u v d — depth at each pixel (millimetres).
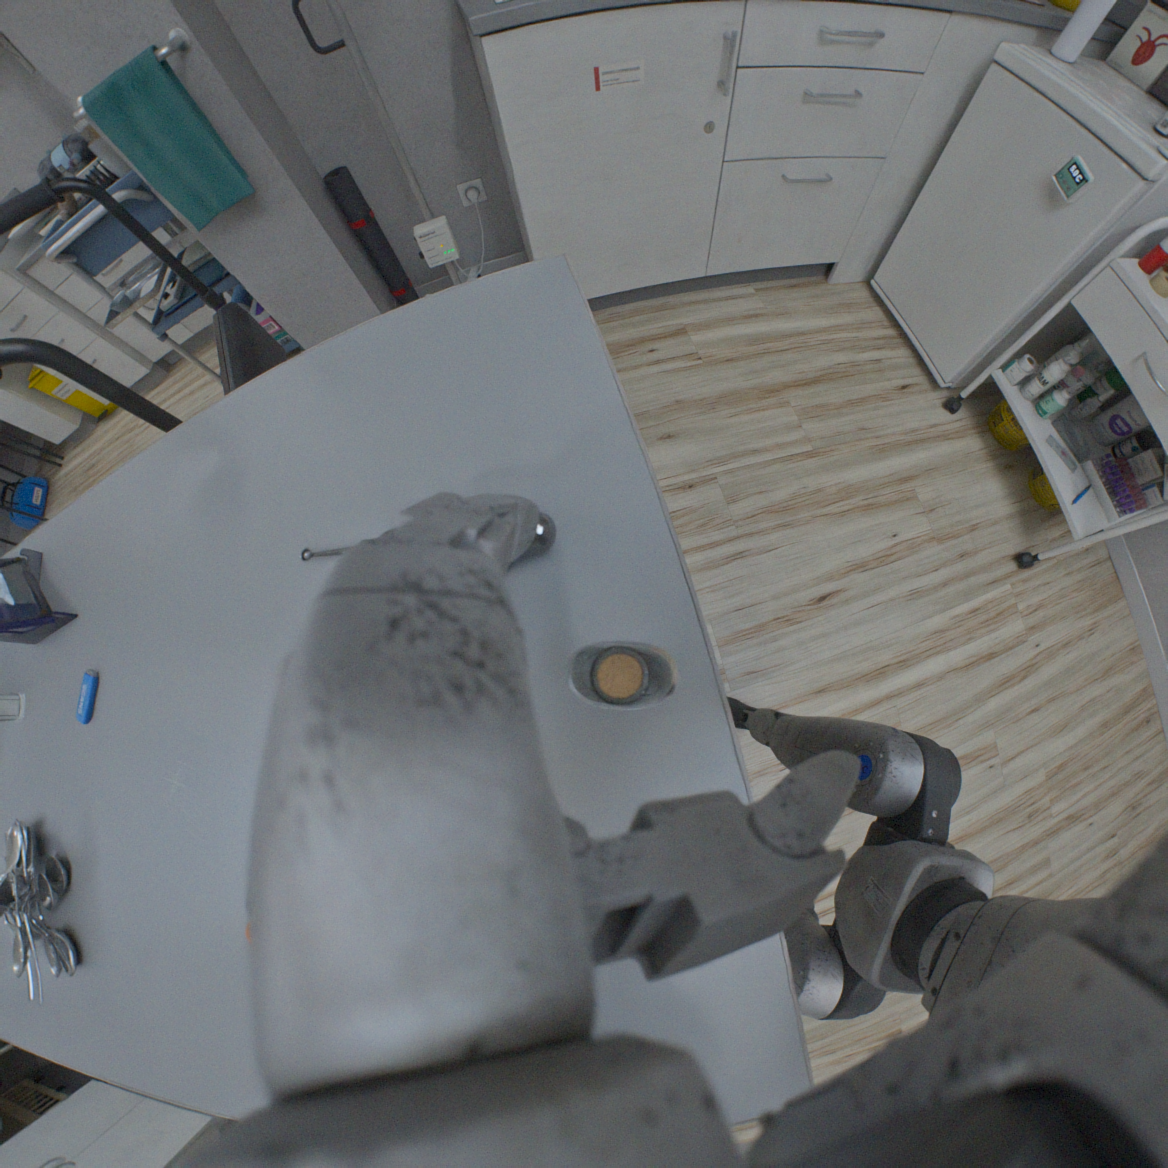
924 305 1003
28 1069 762
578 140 684
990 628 962
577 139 681
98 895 219
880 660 988
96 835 231
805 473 1109
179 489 288
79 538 300
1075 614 928
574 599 233
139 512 291
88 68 308
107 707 254
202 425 300
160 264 720
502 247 1272
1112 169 381
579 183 792
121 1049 186
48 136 664
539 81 545
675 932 56
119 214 352
